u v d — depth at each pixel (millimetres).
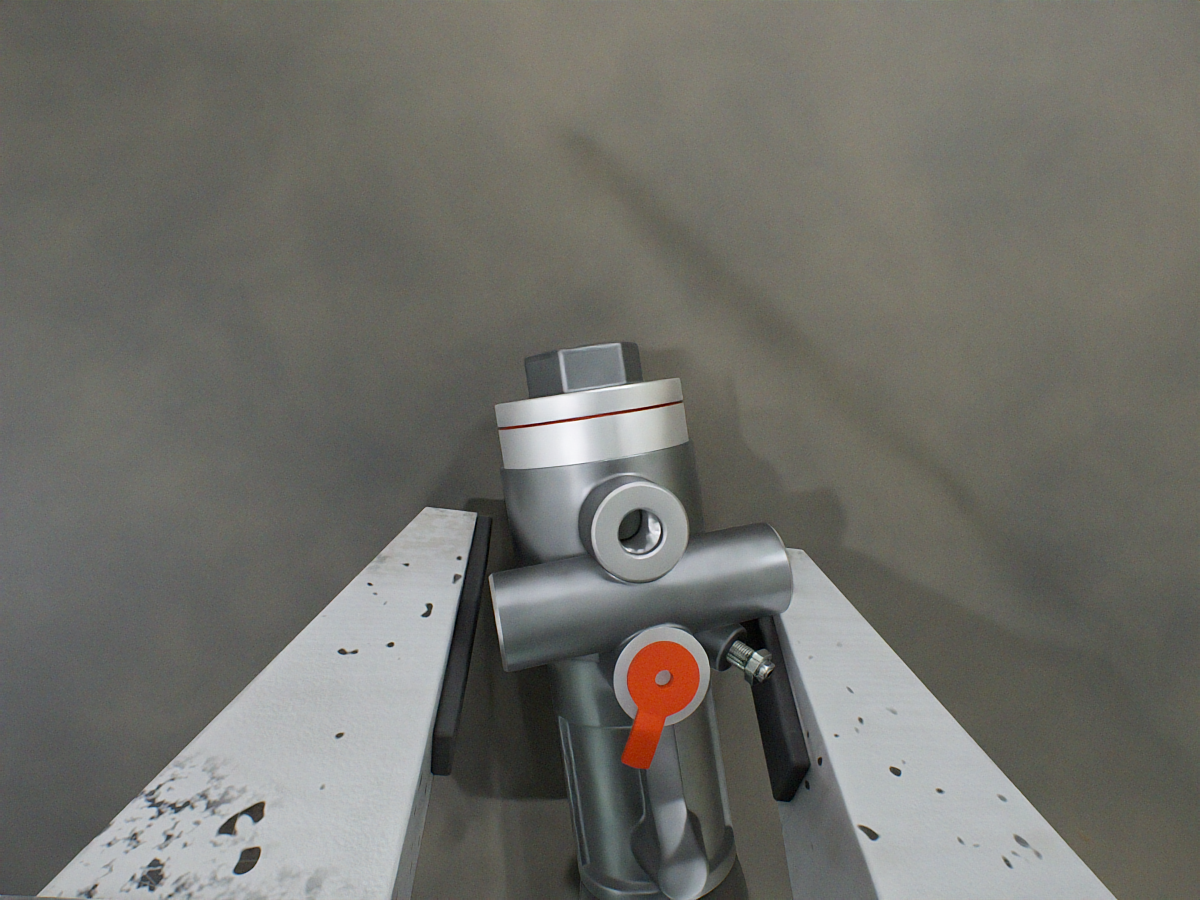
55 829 96
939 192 115
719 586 77
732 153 109
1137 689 123
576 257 106
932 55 115
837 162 112
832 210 112
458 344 103
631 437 83
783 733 77
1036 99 118
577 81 105
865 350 114
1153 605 123
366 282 101
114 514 96
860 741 73
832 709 76
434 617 78
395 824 58
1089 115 119
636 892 88
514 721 105
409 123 101
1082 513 121
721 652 81
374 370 101
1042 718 120
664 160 108
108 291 95
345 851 55
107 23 95
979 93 116
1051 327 119
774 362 111
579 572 77
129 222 96
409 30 101
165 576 97
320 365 100
